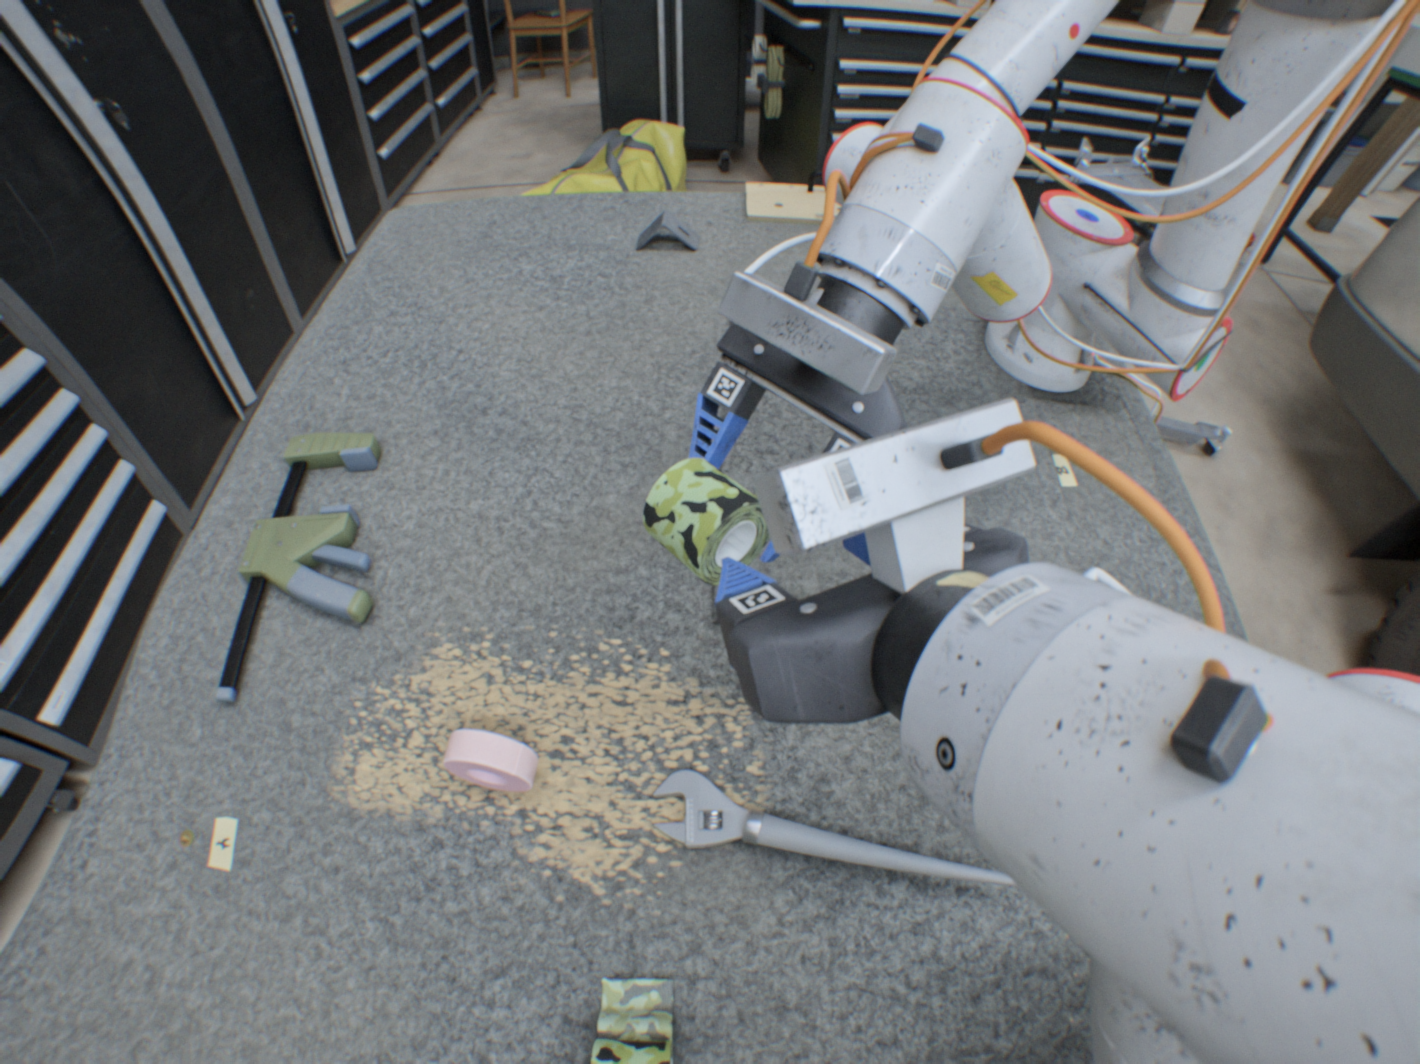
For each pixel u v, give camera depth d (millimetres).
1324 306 1466
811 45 1743
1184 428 1787
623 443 743
